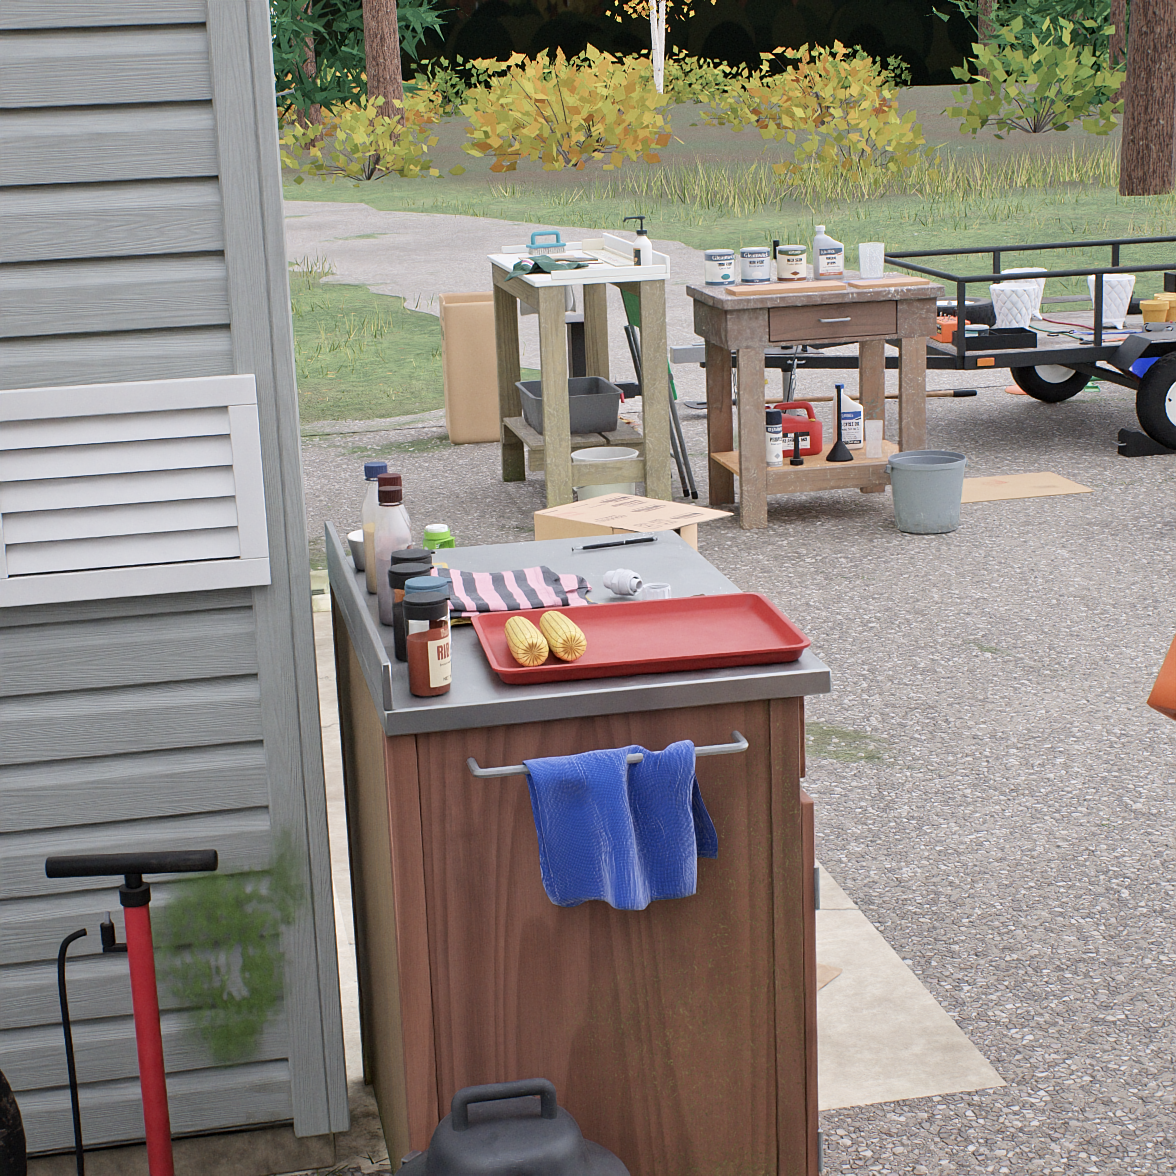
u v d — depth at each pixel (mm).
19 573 2985
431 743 2657
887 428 9430
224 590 3075
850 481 7617
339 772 5182
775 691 2713
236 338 2987
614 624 2954
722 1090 2851
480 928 2727
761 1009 2834
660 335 7531
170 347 2984
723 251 7693
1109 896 4256
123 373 2976
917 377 7576
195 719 3111
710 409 7913
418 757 2657
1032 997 3831
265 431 3025
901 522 7441
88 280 2940
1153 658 5851
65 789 3097
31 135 2879
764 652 2725
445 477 8730
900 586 6715
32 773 3090
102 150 2901
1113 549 7088
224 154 2926
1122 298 9046
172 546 3026
